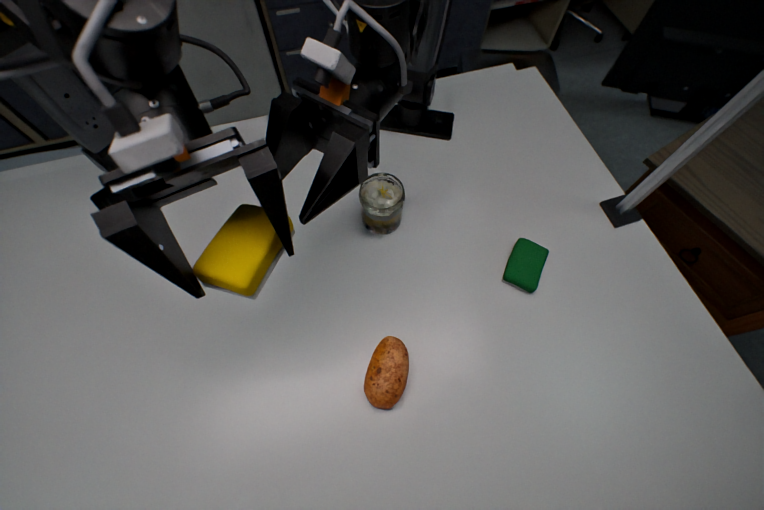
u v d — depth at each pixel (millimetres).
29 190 726
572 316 642
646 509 522
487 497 524
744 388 597
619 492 530
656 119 1930
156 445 542
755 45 1602
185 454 538
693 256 883
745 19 1534
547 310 645
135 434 547
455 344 616
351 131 341
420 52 646
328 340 614
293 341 612
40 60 227
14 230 687
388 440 552
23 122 1542
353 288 654
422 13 440
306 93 365
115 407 562
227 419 559
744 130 876
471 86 881
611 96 1995
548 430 563
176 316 625
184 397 571
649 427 568
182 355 598
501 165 781
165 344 605
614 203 731
